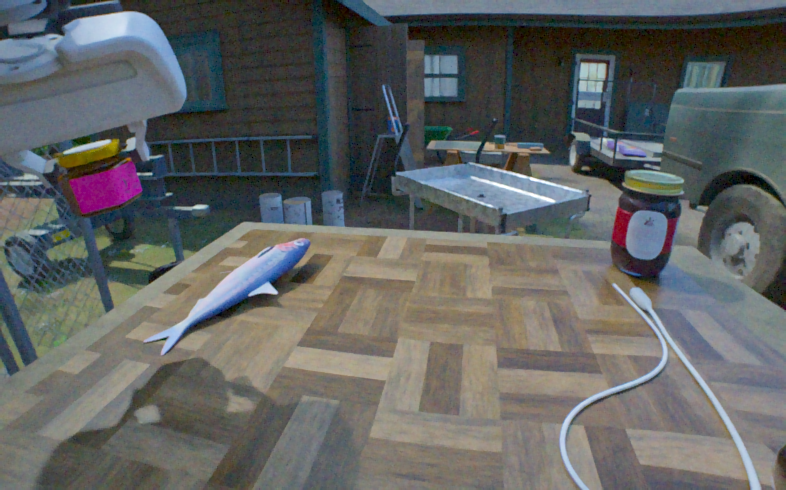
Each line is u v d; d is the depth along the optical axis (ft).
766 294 6.477
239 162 13.958
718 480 0.733
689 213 13.528
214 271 1.759
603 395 0.964
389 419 0.949
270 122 13.369
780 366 1.039
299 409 0.983
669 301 1.400
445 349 1.208
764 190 6.644
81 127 0.944
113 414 0.941
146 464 0.807
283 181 14.025
